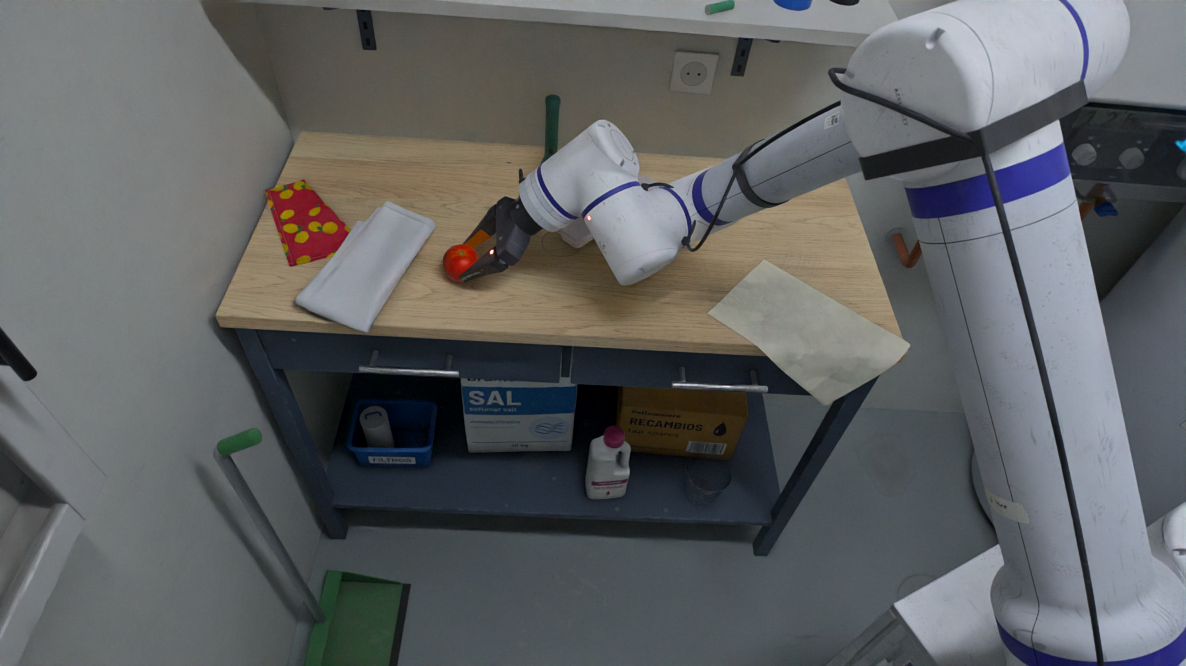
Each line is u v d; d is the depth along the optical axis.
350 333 1.185
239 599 1.362
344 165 1.425
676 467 1.831
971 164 0.531
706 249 1.342
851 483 2.056
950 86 0.497
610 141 1.038
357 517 1.882
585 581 1.817
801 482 1.593
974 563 0.994
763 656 1.728
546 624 1.741
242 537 1.363
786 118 1.462
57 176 0.805
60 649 0.850
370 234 1.210
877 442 2.154
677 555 1.879
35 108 0.764
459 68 1.385
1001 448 0.604
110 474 0.936
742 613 1.792
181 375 1.106
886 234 1.696
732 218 1.045
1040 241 0.535
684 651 1.723
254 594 1.433
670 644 1.731
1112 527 0.586
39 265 0.785
